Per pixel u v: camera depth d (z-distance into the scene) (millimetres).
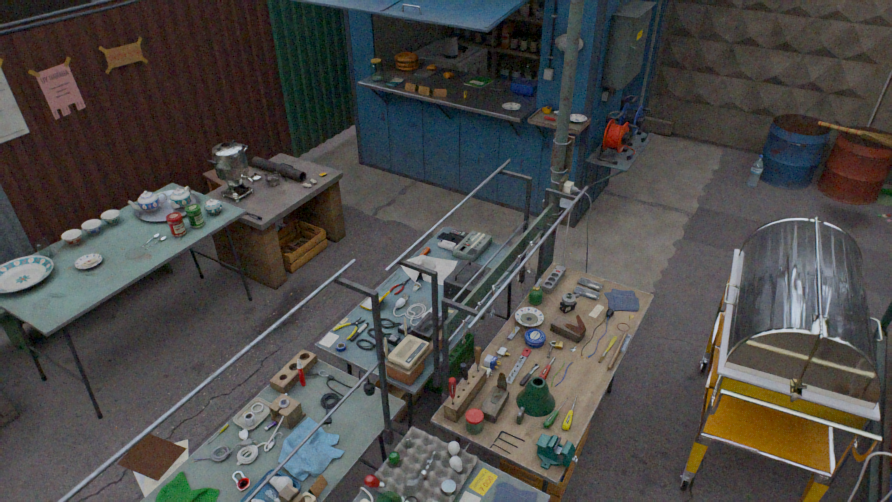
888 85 5121
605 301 3071
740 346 2406
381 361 2193
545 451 2303
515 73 6213
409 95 4799
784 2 5185
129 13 4014
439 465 2258
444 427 2458
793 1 5135
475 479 2248
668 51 5877
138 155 4395
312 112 5819
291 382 2601
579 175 4660
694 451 2795
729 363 2472
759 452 2635
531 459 2328
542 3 5904
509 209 5182
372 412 2505
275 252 4211
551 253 3439
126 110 4202
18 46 3517
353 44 5160
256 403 2546
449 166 5299
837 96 5342
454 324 2366
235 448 2369
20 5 4731
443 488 2160
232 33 4781
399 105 5240
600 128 4726
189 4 4382
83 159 4059
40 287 3206
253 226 4023
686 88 5979
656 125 6295
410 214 5132
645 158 5914
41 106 3726
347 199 5341
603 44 4143
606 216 5078
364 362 2747
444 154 5259
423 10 3795
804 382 2371
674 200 5275
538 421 2472
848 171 5085
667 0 5315
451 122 5043
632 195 5350
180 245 3506
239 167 4071
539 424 2459
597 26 4008
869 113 5284
